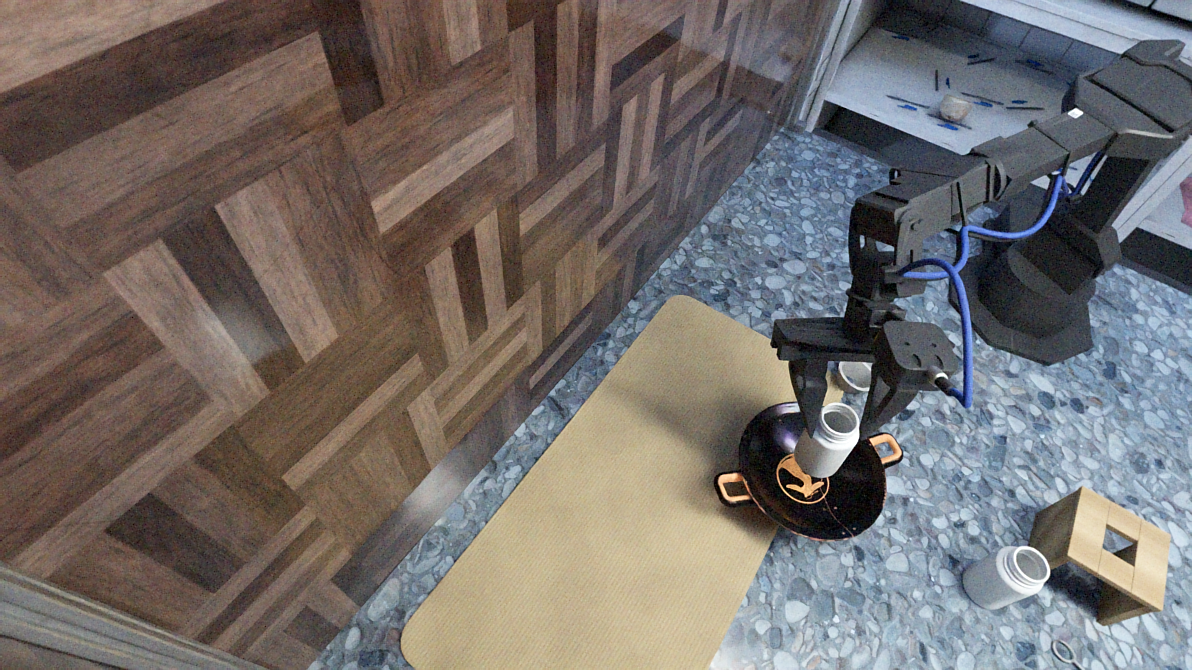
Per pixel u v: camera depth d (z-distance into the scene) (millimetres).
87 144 209
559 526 658
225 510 362
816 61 1041
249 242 286
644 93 571
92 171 214
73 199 213
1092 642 621
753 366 805
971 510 704
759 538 664
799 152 1112
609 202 629
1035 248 839
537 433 729
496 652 579
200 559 364
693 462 715
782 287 902
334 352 377
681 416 752
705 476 705
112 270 237
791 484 677
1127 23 1438
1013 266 844
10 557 258
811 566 653
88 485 274
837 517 638
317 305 345
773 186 1046
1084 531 611
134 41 206
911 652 605
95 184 217
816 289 904
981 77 2082
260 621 455
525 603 608
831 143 1137
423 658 572
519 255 520
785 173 1071
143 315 258
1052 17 1498
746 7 686
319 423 399
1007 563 591
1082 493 637
